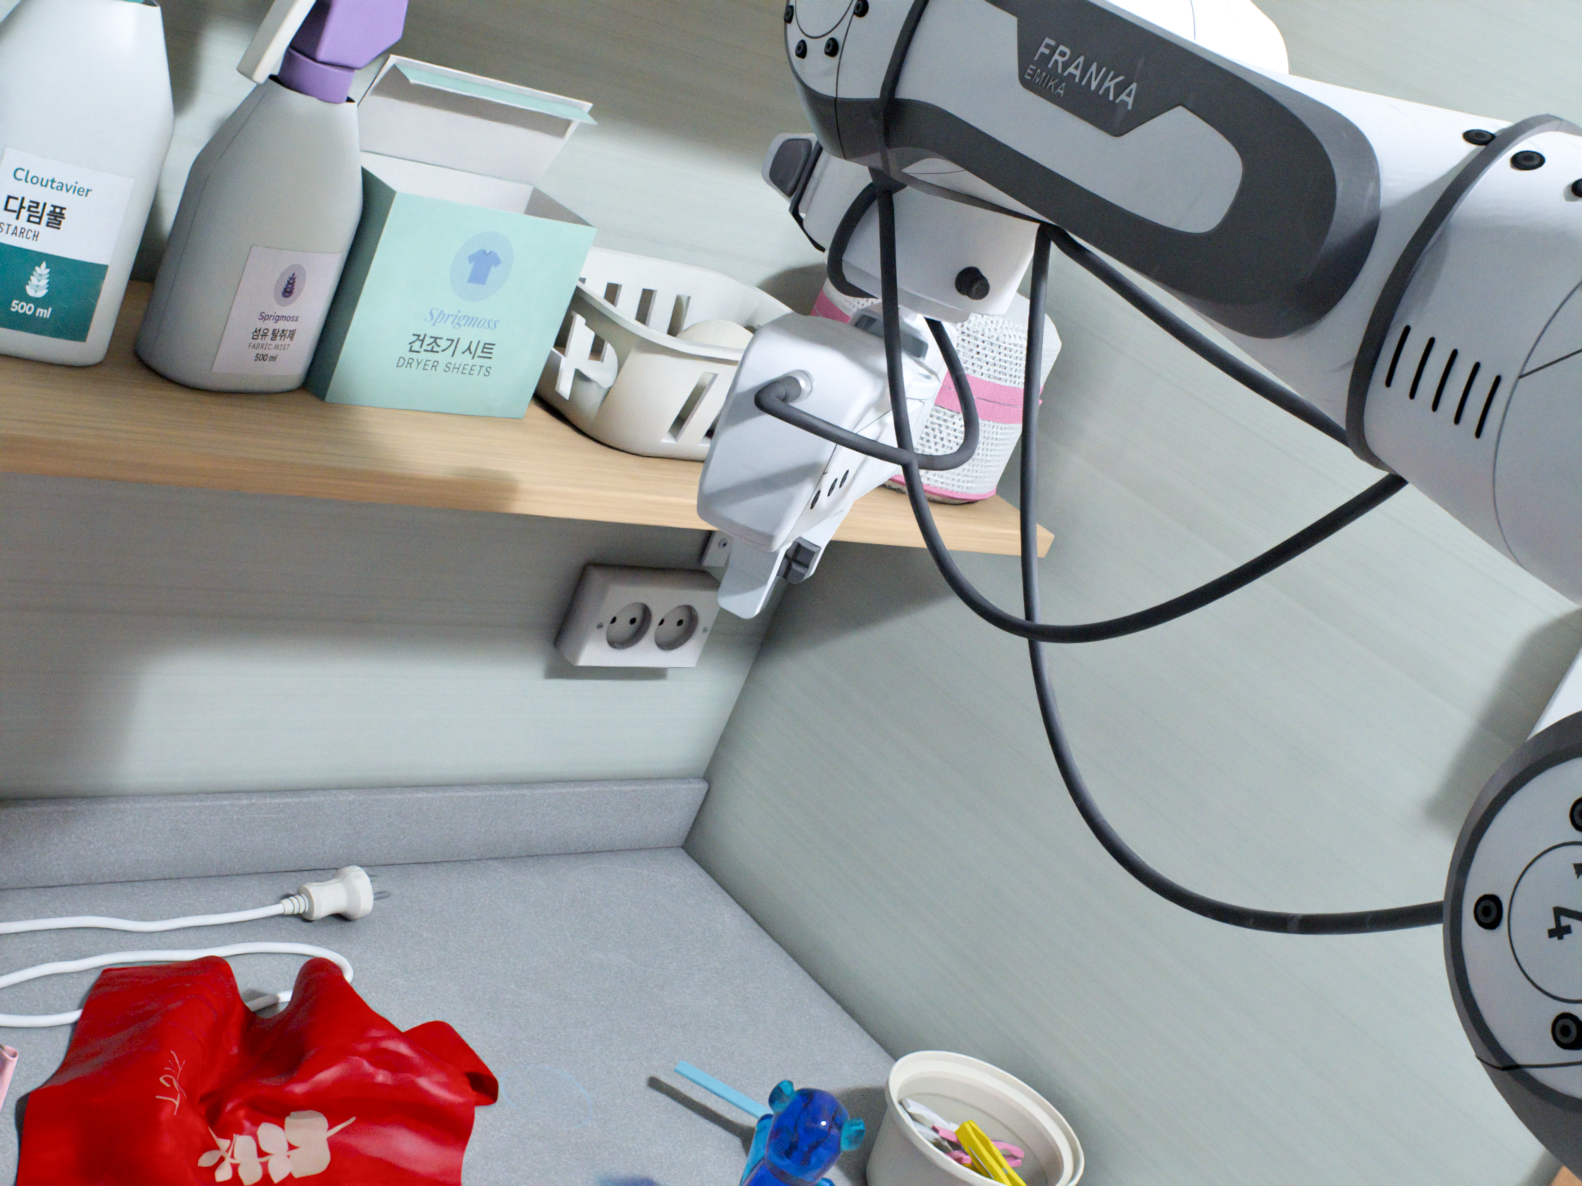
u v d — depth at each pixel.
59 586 1.235
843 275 0.820
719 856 1.688
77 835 1.320
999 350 1.343
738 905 1.663
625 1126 1.343
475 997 1.405
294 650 1.371
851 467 0.841
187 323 1.030
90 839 1.328
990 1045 1.492
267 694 1.376
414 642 1.433
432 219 1.088
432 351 1.135
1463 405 0.528
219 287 1.025
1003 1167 1.381
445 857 1.542
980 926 1.502
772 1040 1.504
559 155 1.300
